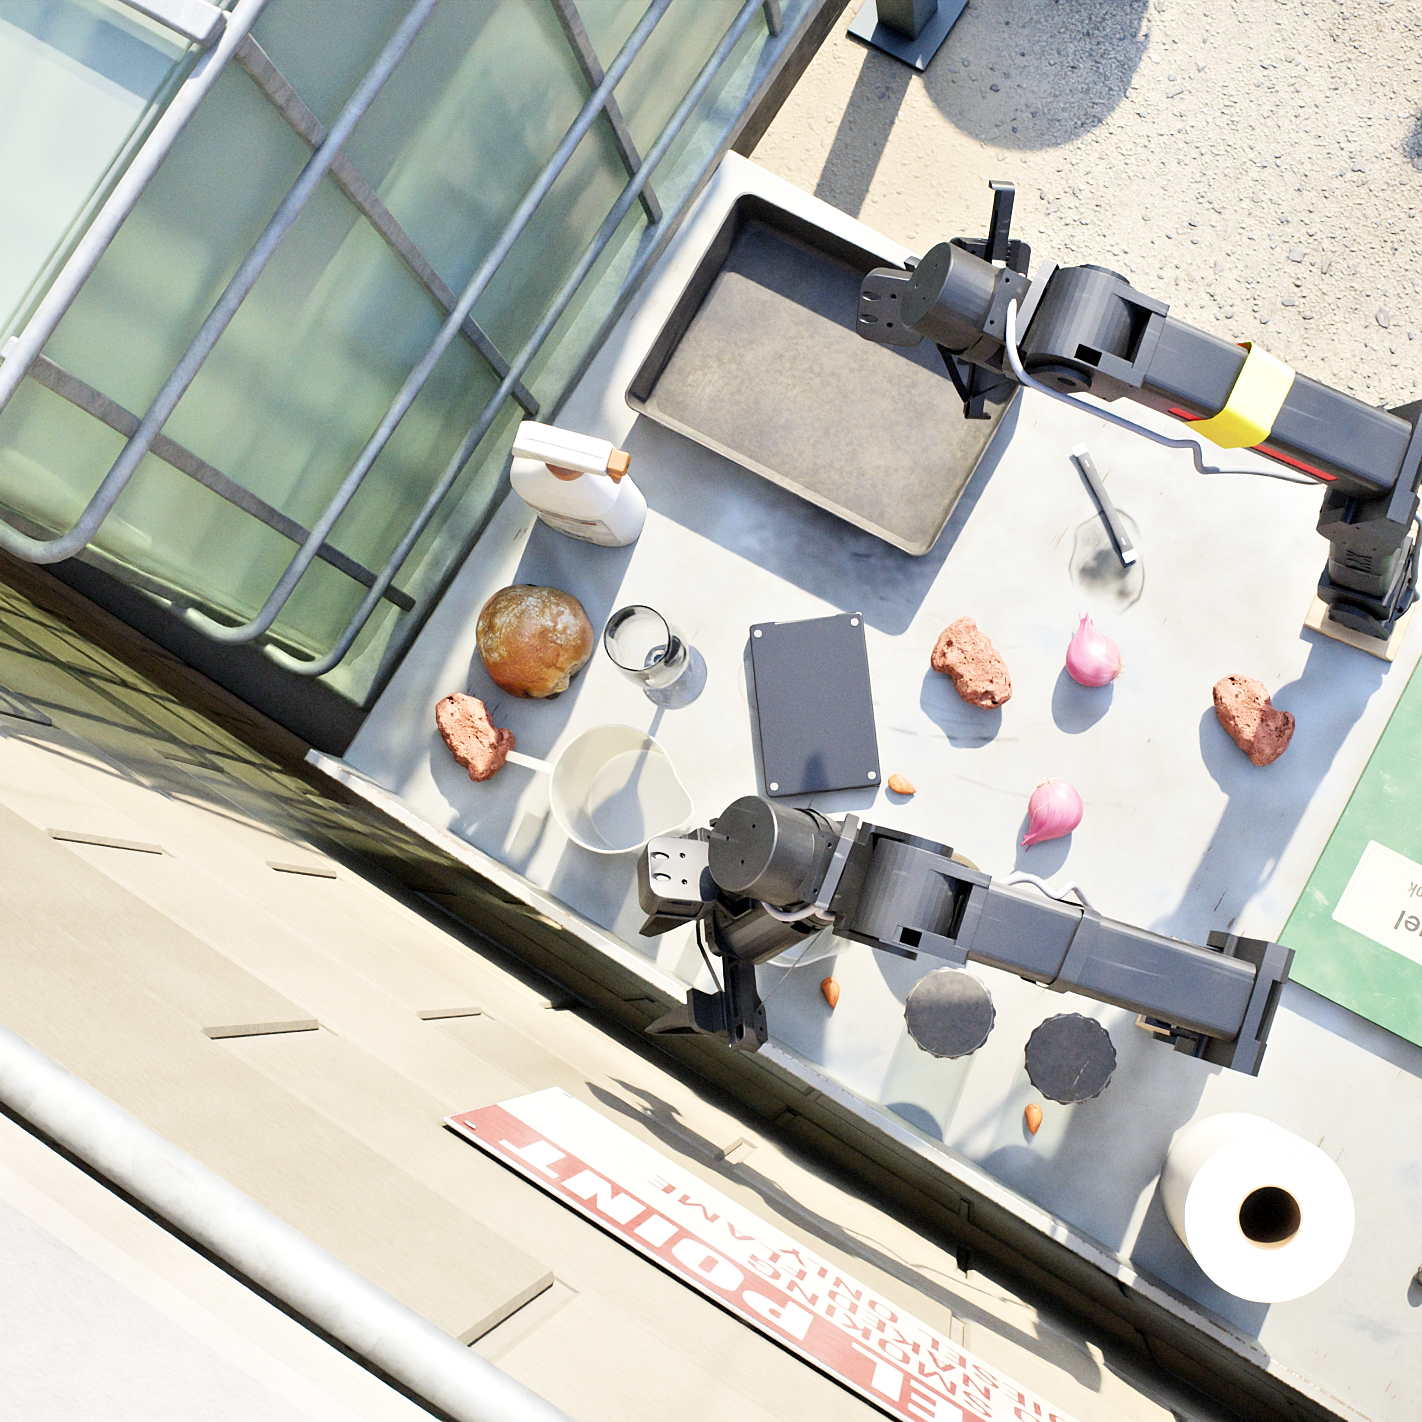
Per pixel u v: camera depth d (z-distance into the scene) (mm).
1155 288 2818
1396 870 1809
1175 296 2814
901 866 1357
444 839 1835
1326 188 2806
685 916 1428
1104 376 1380
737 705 1910
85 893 1144
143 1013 971
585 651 1903
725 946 1461
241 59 1364
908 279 1490
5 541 1517
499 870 1828
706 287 1942
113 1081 839
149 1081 871
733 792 1902
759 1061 2408
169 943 1153
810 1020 1872
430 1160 1039
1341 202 2802
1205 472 1469
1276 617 1863
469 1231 949
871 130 2888
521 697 1917
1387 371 2770
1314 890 1816
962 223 2859
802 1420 977
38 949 964
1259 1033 1440
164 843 1447
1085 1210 1826
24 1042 719
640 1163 1328
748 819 1384
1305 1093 1815
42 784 1375
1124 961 1371
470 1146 1122
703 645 1920
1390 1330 1784
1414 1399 1775
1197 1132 1765
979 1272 1797
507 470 2280
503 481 2281
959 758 1882
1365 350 2777
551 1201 1111
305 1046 1114
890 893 1357
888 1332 1271
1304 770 1846
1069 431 1903
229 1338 594
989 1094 1847
